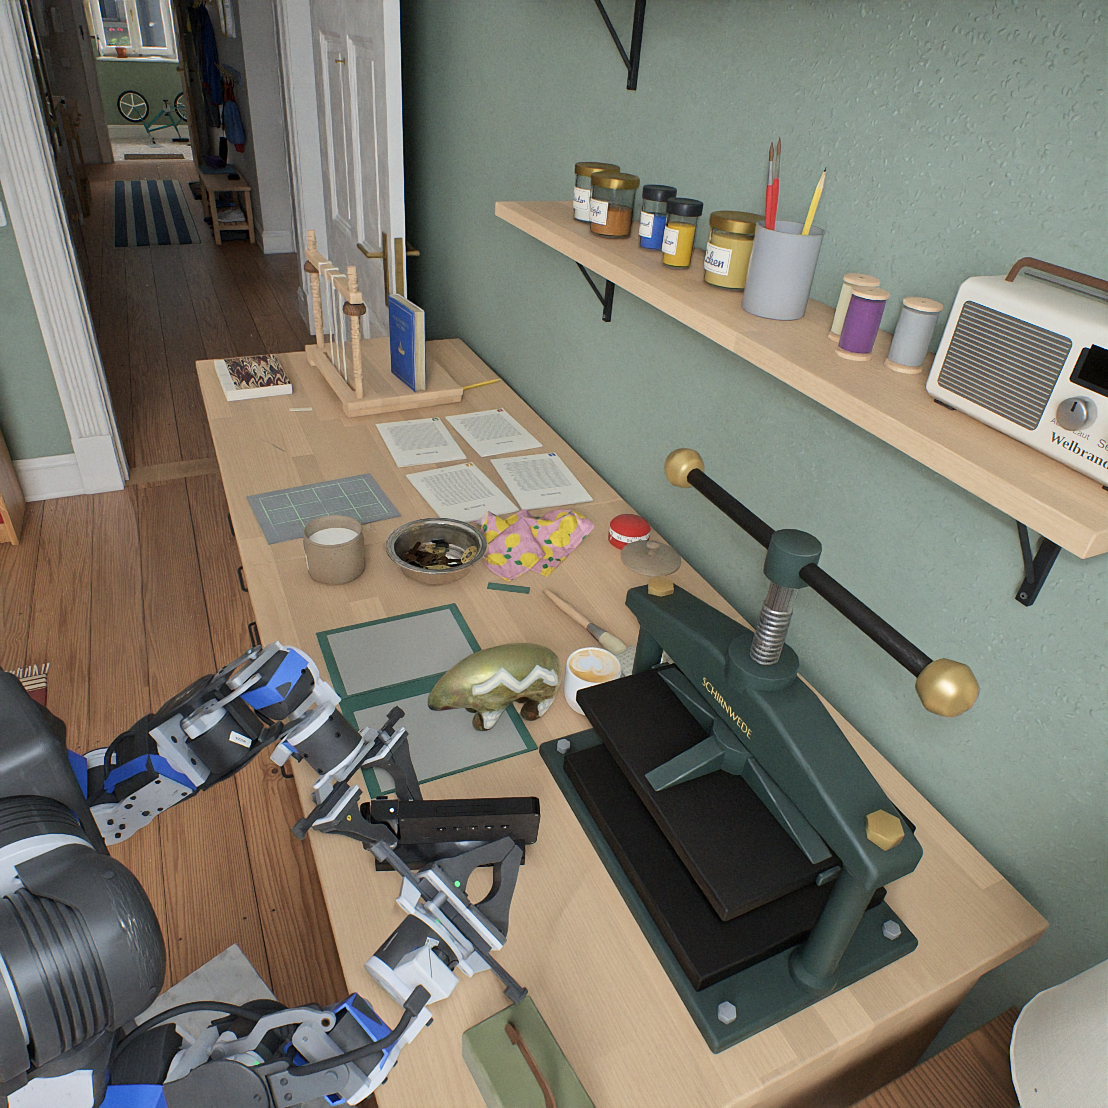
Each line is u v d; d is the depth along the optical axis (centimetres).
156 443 348.4
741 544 129.6
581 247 119.2
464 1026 72.8
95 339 292.0
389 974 59.3
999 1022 89.9
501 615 124.1
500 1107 63.6
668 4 120.4
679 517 145.2
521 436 176.9
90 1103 50.7
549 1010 74.6
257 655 77.6
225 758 77.1
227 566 276.6
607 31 136.8
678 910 79.4
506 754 100.4
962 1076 84.8
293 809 195.1
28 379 281.4
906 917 85.3
